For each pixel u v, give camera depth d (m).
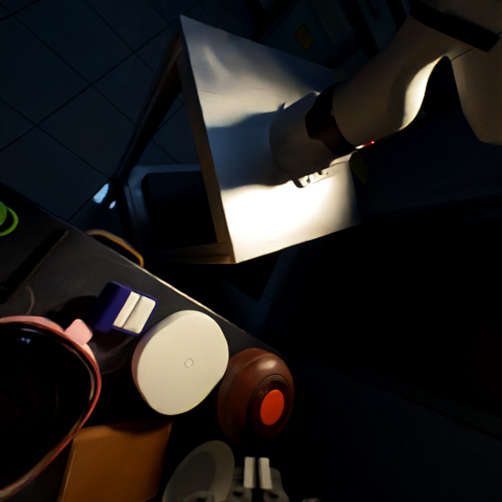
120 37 1.186
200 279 1.333
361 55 1.396
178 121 1.325
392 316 1.056
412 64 0.301
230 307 1.429
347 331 1.161
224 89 0.439
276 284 1.650
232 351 0.415
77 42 1.082
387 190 1.553
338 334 1.180
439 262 1.059
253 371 0.349
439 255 1.077
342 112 0.381
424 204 1.294
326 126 0.404
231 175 0.434
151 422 0.319
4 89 0.934
